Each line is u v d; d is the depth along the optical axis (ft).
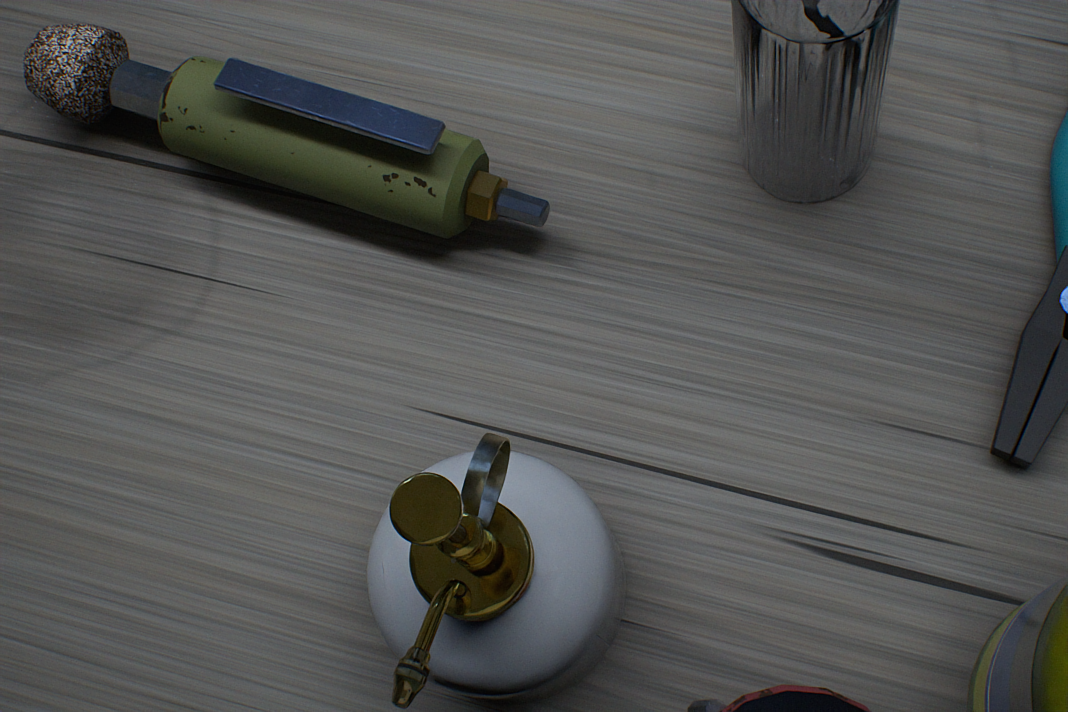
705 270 2.040
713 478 1.980
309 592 2.004
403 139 1.945
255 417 2.063
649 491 1.985
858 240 2.027
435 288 2.074
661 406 2.007
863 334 1.999
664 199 2.067
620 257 2.056
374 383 2.055
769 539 1.955
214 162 2.083
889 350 1.991
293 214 2.119
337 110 1.966
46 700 2.010
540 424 2.019
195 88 2.042
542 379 2.032
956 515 1.937
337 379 2.062
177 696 1.993
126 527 2.049
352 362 2.065
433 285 2.076
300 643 1.991
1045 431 1.910
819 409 1.984
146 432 2.074
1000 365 1.971
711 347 2.017
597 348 2.033
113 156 2.168
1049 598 1.483
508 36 2.142
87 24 2.119
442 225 2.003
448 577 1.672
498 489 1.685
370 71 2.153
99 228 2.146
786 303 2.019
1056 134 2.029
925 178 2.035
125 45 2.145
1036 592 1.906
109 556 2.043
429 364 2.053
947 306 1.995
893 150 2.048
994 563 1.919
